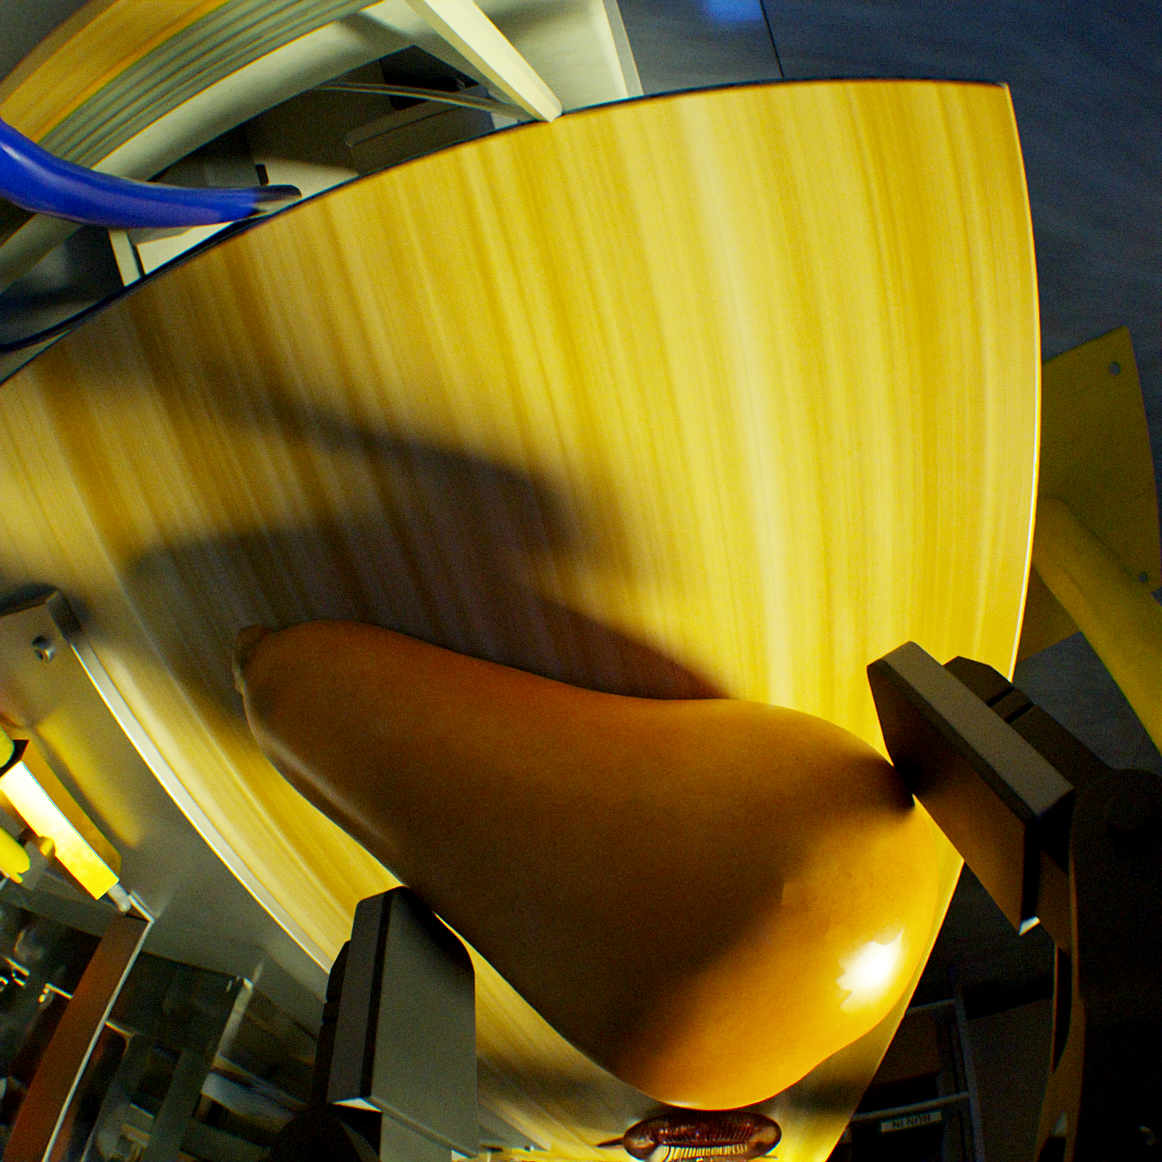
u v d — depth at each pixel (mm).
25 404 101
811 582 104
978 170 65
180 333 92
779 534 100
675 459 96
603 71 157
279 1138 52
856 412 88
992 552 96
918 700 71
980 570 98
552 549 106
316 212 81
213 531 112
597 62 145
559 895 76
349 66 111
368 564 112
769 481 96
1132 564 857
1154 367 691
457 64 120
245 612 122
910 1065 1400
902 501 94
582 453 97
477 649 119
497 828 81
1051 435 779
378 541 109
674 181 75
